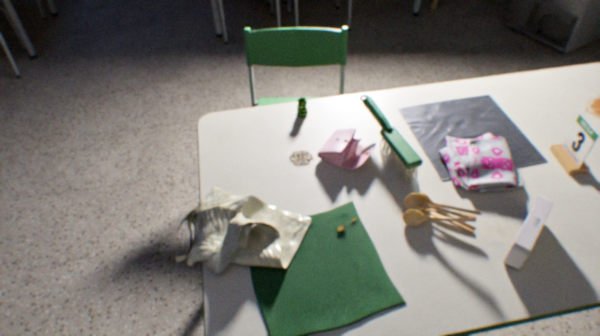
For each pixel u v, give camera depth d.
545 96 1.343
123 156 2.133
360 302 0.860
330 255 0.942
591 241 0.951
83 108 2.430
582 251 0.934
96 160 2.117
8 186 2.003
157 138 2.225
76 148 2.185
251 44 1.657
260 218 1.017
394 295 0.869
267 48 1.665
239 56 2.794
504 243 0.954
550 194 1.053
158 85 2.577
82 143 2.212
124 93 2.526
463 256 0.933
